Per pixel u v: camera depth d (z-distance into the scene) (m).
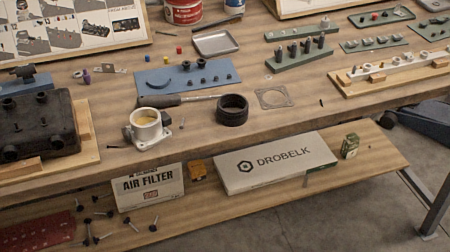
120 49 1.257
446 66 1.197
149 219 1.674
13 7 1.154
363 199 1.989
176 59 1.227
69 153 0.944
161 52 1.250
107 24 1.228
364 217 1.920
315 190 1.782
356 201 1.980
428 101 2.293
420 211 1.947
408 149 2.212
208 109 1.081
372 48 1.269
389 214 1.934
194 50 1.260
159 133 0.994
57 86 1.135
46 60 1.191
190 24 1.348
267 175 1.793
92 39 1.224
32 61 1.181
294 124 1.053
